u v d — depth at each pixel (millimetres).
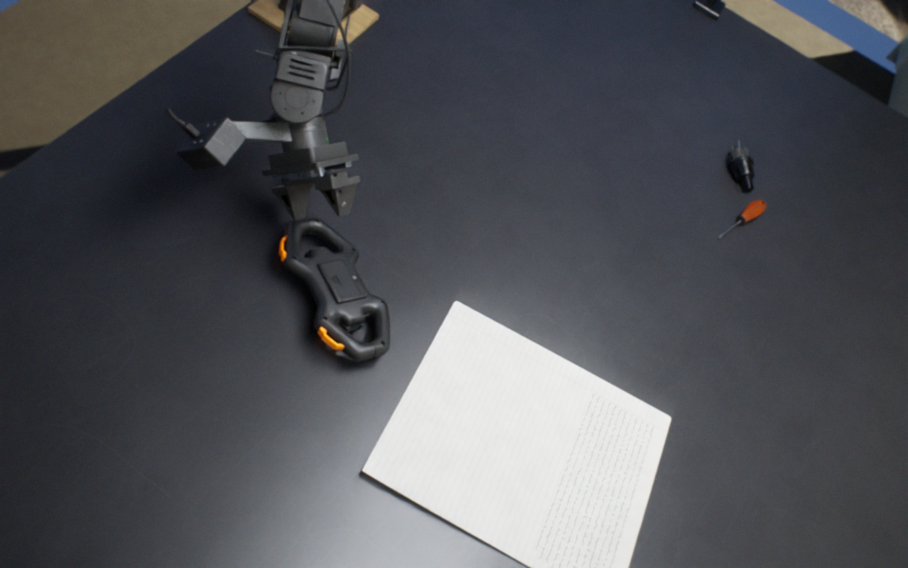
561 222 1273
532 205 1274
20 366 901
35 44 2102
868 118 1709
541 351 1125
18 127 1951
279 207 1125
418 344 1072
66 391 901
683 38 1661
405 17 1430
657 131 1470
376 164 1222
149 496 867
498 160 1305
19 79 2027
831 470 1167
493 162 1300
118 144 1101
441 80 1368
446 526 949
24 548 805
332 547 896
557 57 1499
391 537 922
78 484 853
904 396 1293
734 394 1189
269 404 964
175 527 858
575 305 1190
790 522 1097
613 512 1024
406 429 1000
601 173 1363
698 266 1312
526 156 1330
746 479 1113
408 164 1242
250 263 1062
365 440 976
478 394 1058
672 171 1422
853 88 1756
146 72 2163
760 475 1124
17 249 974
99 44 2167
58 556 811
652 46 1612
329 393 995
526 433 1048
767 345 1263
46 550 810
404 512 942
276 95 927
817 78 1734
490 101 1377
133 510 855
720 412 1163
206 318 1000
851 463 1185
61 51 2115
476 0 1519
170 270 1021
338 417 982
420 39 1410
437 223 1195
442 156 1273
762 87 1651
